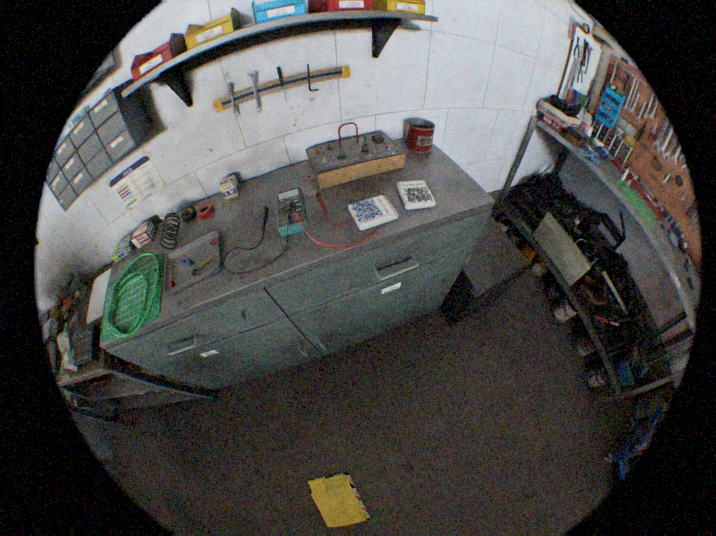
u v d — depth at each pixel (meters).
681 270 0.379
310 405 1.129
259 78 0.490
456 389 1.159
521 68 0.686
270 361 0.965
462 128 0.924
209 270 0.539
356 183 0.701
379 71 0.608
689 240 0.414
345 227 0.605
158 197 0.600
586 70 0.658
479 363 1.230
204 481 0.769
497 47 0.585
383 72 0.614
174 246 0.580
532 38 0.534
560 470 0.738
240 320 0.603
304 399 1.147
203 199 0.715
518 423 0.999
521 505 0.664
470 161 1.126
